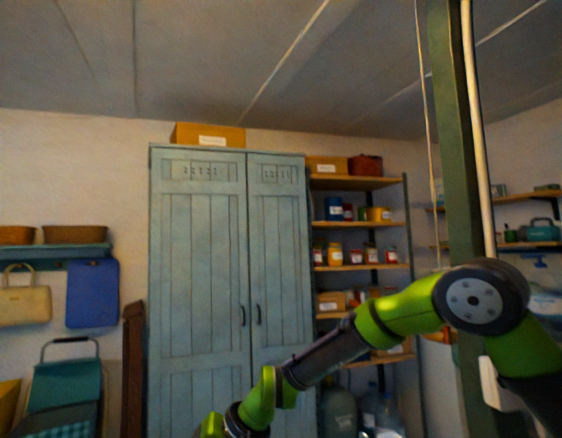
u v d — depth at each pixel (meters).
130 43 1.482
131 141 2.300
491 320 0.334
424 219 2.908
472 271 0.344
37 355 2.005
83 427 1.651
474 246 0.697
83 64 1.648
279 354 1.887
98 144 2.240
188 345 1.764
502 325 0.330
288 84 1.890
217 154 1.923
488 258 0.382
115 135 2.276
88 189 2.189
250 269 1.898
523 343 0.330
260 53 1.601
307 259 2.002
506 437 0.660
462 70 0.748
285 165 2.040
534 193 2.062
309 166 2.246
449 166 0.751
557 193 2.024
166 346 1.733
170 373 1.718
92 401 2.005
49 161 2.144
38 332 2.019
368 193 2.766
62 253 2.104
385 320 0.406
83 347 2.075
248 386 1.819
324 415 2.100
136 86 1.880
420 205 2.912
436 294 0.364
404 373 2.509
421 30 1.455
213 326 1.810
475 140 0.720
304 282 1.979
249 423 0.514
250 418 0.514
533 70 1.830
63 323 2.060
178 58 1.622
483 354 0.673
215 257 1.856
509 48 1.617
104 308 2.049
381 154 2.863
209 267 1.841
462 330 0.351
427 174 2.973
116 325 2.141
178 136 1.972
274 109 2.231
